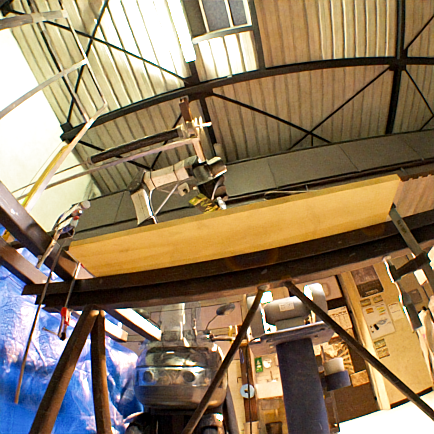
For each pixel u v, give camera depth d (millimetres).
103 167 2377
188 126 2162
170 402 1111
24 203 828
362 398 2688
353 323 3548
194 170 893
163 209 3593
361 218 550
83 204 439
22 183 3200
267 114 4512
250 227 547
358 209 526
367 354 400
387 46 3422
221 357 1525
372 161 3246
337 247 559
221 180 802
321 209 518
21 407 747
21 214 521
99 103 4157
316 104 4430
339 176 3231
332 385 660
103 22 3091
